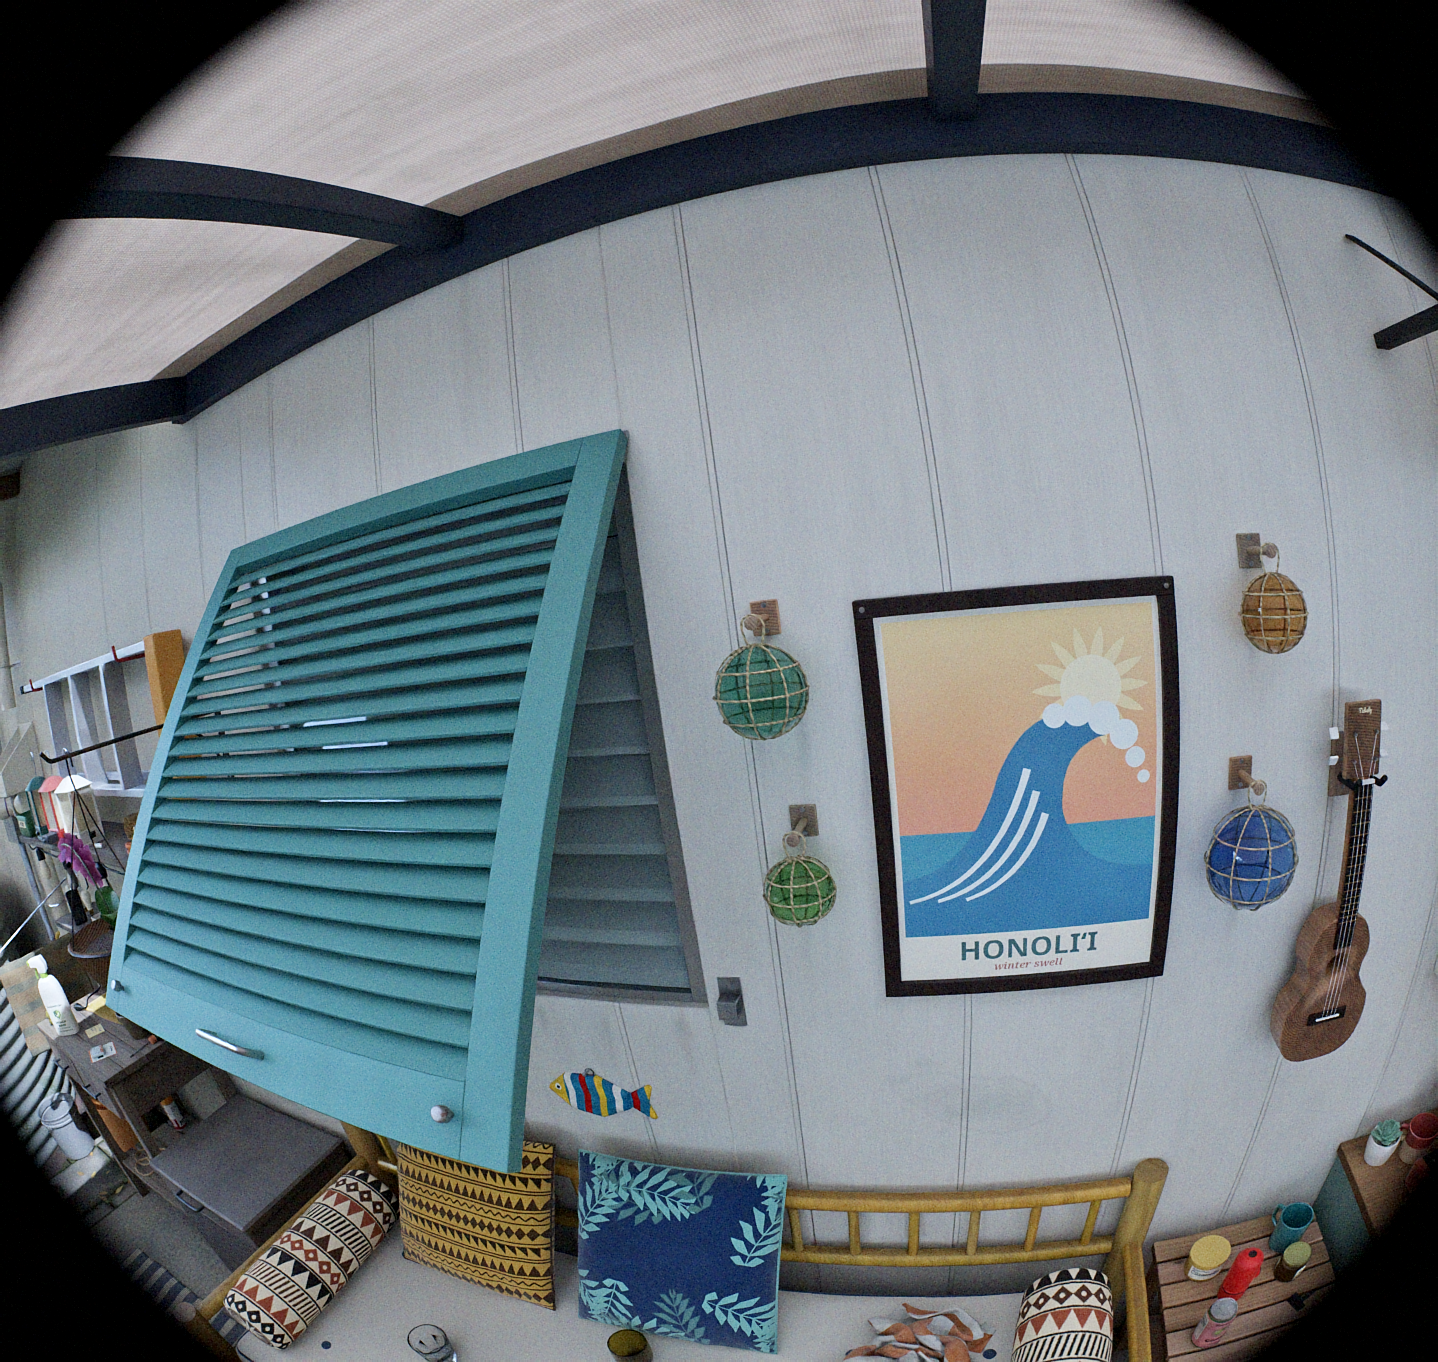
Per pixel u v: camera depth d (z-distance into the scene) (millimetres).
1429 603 779
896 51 660
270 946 841
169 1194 1566
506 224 1015
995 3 509
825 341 977
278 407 1253
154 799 1046
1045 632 968
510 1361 1010
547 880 779
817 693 1083
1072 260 853
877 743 1050
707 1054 1265
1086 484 923
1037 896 1041
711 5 515
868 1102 1201
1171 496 891
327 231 791
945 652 1011
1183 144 713
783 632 1079
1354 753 802
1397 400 731
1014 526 963
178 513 1396
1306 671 874
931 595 990
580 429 1097
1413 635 800
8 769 1743
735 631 1097
